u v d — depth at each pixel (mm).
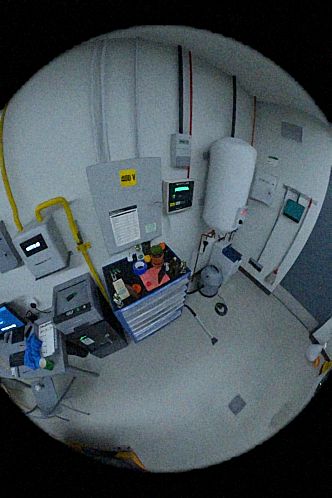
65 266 684
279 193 1188
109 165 577
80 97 361
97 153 564
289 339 1081
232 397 789
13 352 451
